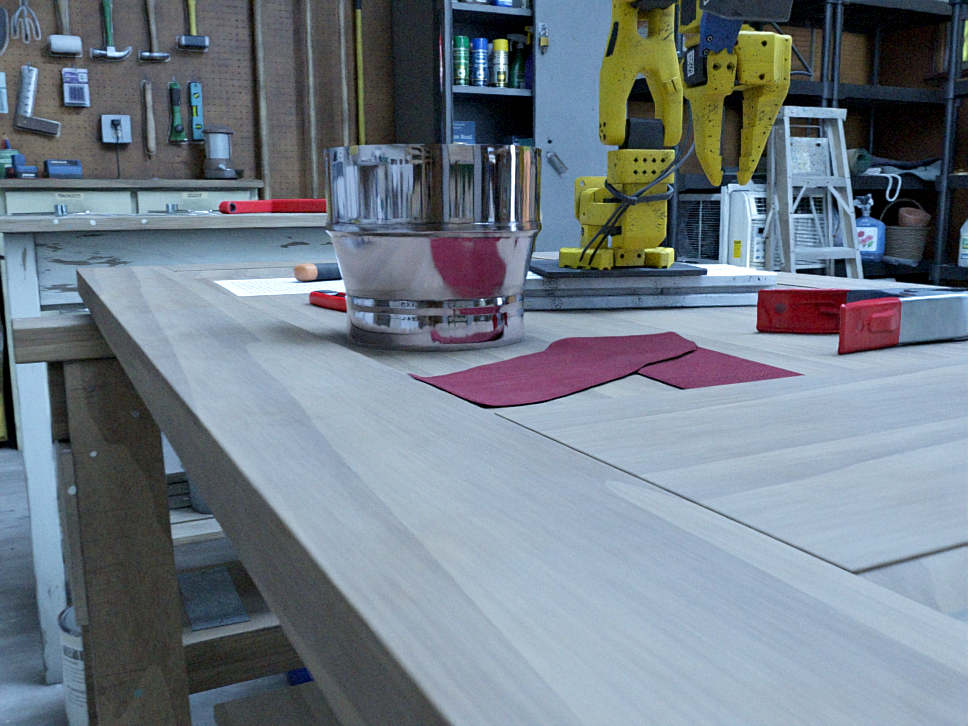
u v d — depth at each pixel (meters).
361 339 0.622
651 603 0.202
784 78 0.627
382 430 0.356
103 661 0.938
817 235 4.140
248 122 3.736
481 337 0.609
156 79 3.559
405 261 0.588
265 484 0.289
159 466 0.983
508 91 3.801
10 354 3.024
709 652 0.180
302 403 0.405
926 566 0.227
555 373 0.513
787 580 0.214
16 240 1.465
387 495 0.277
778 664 0.175
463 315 0.602
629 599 0.204
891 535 0.242
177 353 0.541
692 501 0.272
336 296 0.839
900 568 0.225
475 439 0.342
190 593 1.949
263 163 3.711
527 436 0.346
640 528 0.248
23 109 3.347
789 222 3.827
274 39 3.733
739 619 0.194
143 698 0.950
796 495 0.275
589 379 0.494
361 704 0.201
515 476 0.296
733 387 0.433
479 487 0.285
